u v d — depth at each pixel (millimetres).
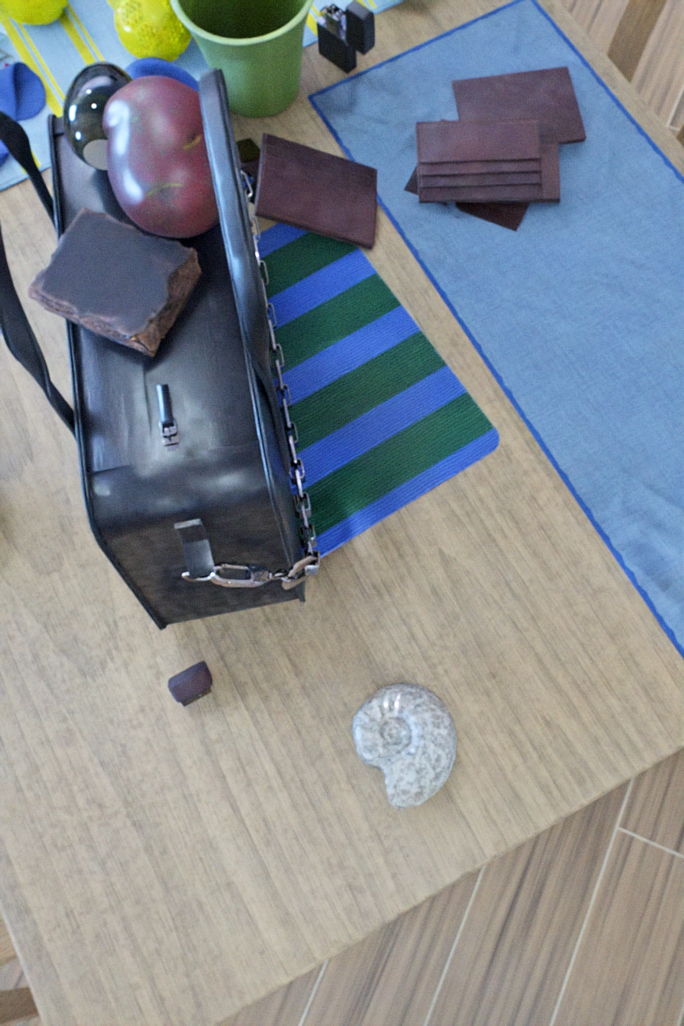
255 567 578
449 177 786
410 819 637
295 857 631
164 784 651
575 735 651
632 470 714
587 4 1854
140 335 521
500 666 669
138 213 520
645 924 1293
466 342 758
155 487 515
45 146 839
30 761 660
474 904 1310
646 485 710
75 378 538
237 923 619
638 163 809
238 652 680
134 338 521
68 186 587
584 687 662
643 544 694
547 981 1274
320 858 631
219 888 627
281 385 716
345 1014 1271
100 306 525
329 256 788
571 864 1323
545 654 671
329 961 1294
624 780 640
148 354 540
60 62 872
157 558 563
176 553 561
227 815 642
